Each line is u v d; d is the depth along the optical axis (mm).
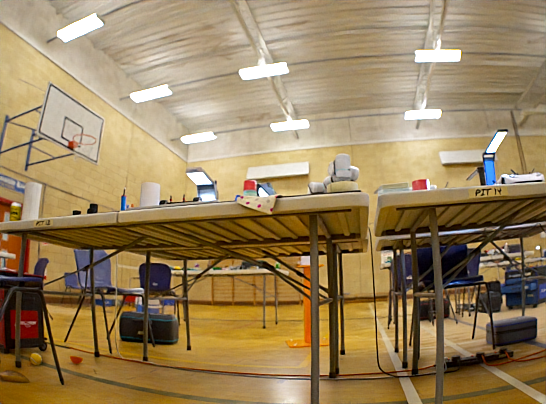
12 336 1625
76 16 7942
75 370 1556
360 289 12659
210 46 10115
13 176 6544
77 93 8706
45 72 7406
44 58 7310
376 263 12715
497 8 7524
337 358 1765
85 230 1535
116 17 8308
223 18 8876
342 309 2368
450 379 1344
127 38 9281
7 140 6345
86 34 8827
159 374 1716
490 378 1217
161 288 4198
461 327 2975
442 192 1080
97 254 2774
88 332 3135
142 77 11416
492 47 9240
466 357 1582
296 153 14361
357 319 5181
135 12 8243
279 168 14151
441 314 1050
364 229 1532
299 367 1971
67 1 7323
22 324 1723
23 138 6834
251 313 7848
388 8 8319
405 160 13224
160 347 2645
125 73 11006
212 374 1795
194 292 14171
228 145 15183
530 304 3443
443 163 12461
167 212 1264
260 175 14157
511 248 4742
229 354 2460
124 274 10552
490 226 1574
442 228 1638
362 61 10870
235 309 9863
